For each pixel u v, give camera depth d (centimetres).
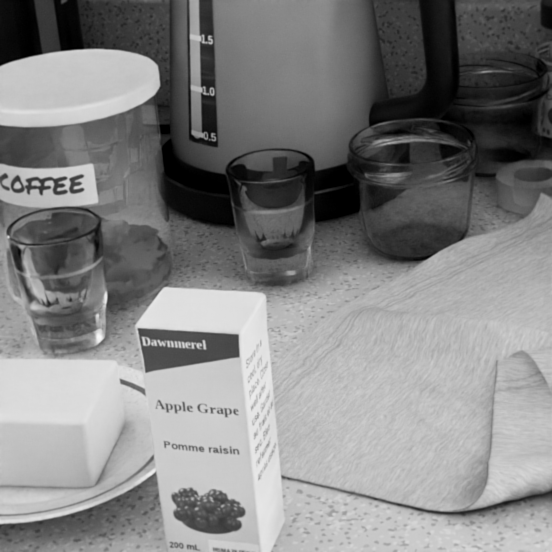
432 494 70.2
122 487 70.3
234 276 93.6
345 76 98.5
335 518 69.6
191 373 63.1
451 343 81.4
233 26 96.3
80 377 74.2
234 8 95.9
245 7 95.6
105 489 70.8
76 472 71.7
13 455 71.9
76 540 69.7
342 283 91.5
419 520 68.9
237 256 96.2
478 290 88.7
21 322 90.3
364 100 100.2
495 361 79.9
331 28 97.1
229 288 92.1
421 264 91.9
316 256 95.2
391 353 82.6
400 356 82.2
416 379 79.9
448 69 96.6
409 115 99.0
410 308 87.3
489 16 110.6
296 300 89.9
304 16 96.0
